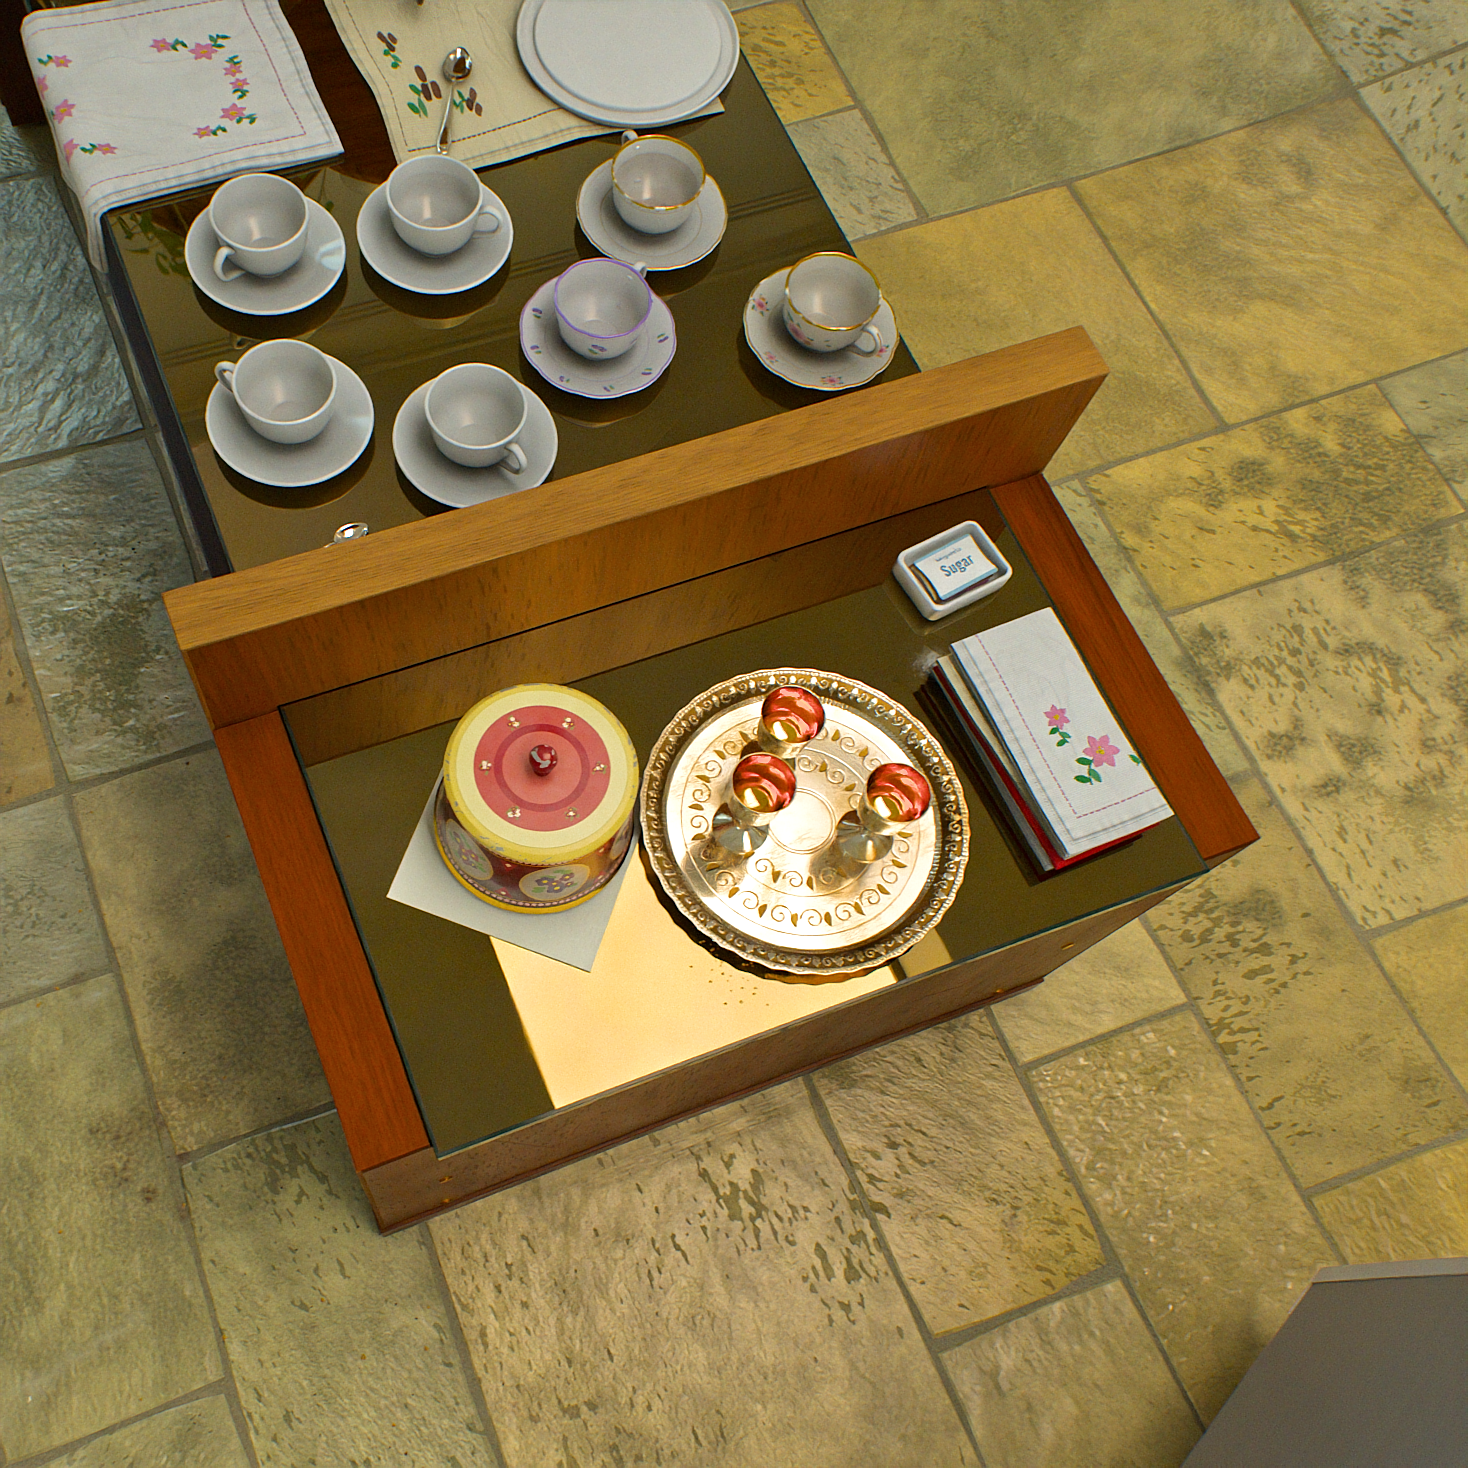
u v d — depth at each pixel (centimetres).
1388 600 186.1
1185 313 201.9
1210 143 213.5
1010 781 115.1
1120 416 194.7
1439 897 171.0
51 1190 149.6
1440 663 183.0
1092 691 116.2
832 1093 158.0
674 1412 145.1
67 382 186.9
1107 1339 150.3
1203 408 195.9
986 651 116.7
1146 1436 147.0
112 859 163.2
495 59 143.0
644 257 133.8
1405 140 214.7
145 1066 155.0
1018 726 114.4
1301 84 218.2
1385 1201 157.4
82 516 179.7
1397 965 167.6
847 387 128.9
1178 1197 156.1
